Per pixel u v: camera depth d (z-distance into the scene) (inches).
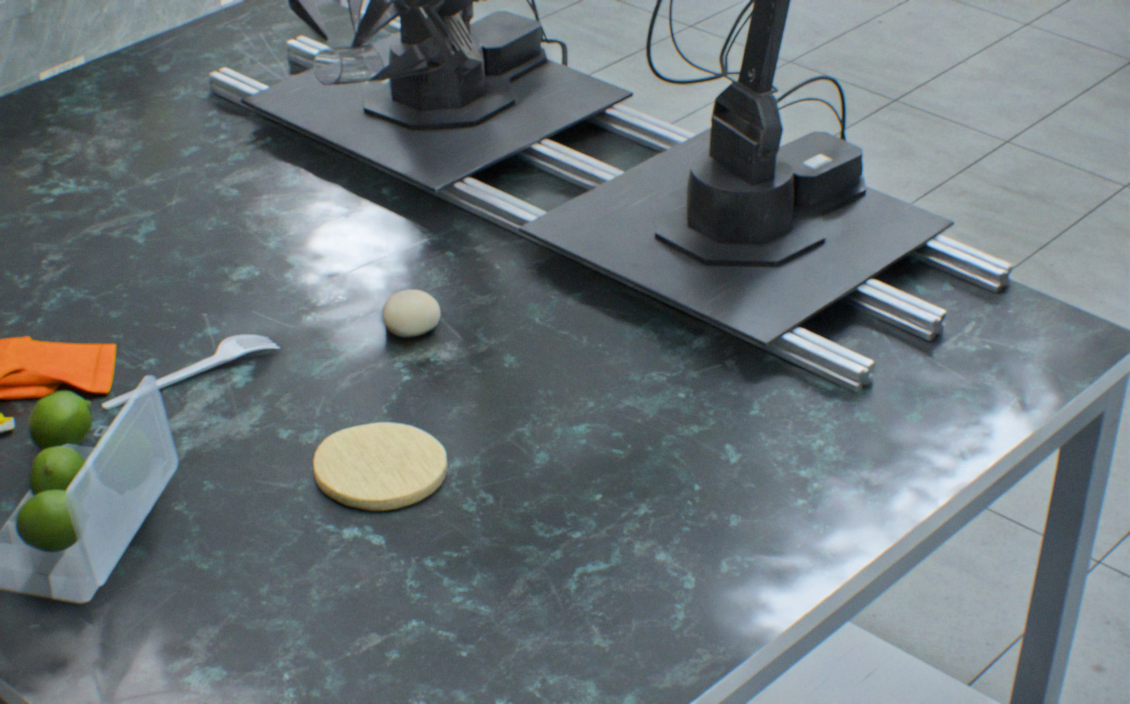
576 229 98.59
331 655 75.34
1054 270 161.68
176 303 95.60
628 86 188.60
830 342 90.84
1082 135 181.23
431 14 85.92
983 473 84.89
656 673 74.59
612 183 102.42
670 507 82.82
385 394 89.43
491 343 92.82
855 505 82.93
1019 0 206.12
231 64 117.12
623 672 74.63
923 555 84.67
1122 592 128.68
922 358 91.90
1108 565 130.97
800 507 82.82
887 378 90.56
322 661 75.06
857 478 84.44
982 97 187.35
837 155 100.63
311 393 89.48
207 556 80.09
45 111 112.27
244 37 120.20
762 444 86.42
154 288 96.71
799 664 109.84
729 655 75.40
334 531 81.46
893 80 190.11
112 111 112.21
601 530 81.57
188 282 97.17
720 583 78.85
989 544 132.84
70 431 84.55
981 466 85.12
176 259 98.94
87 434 86.86
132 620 76.86
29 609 77.32
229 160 107.37
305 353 92.10
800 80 189.90
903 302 93.64
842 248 97.21
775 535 81.31
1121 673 122.32
